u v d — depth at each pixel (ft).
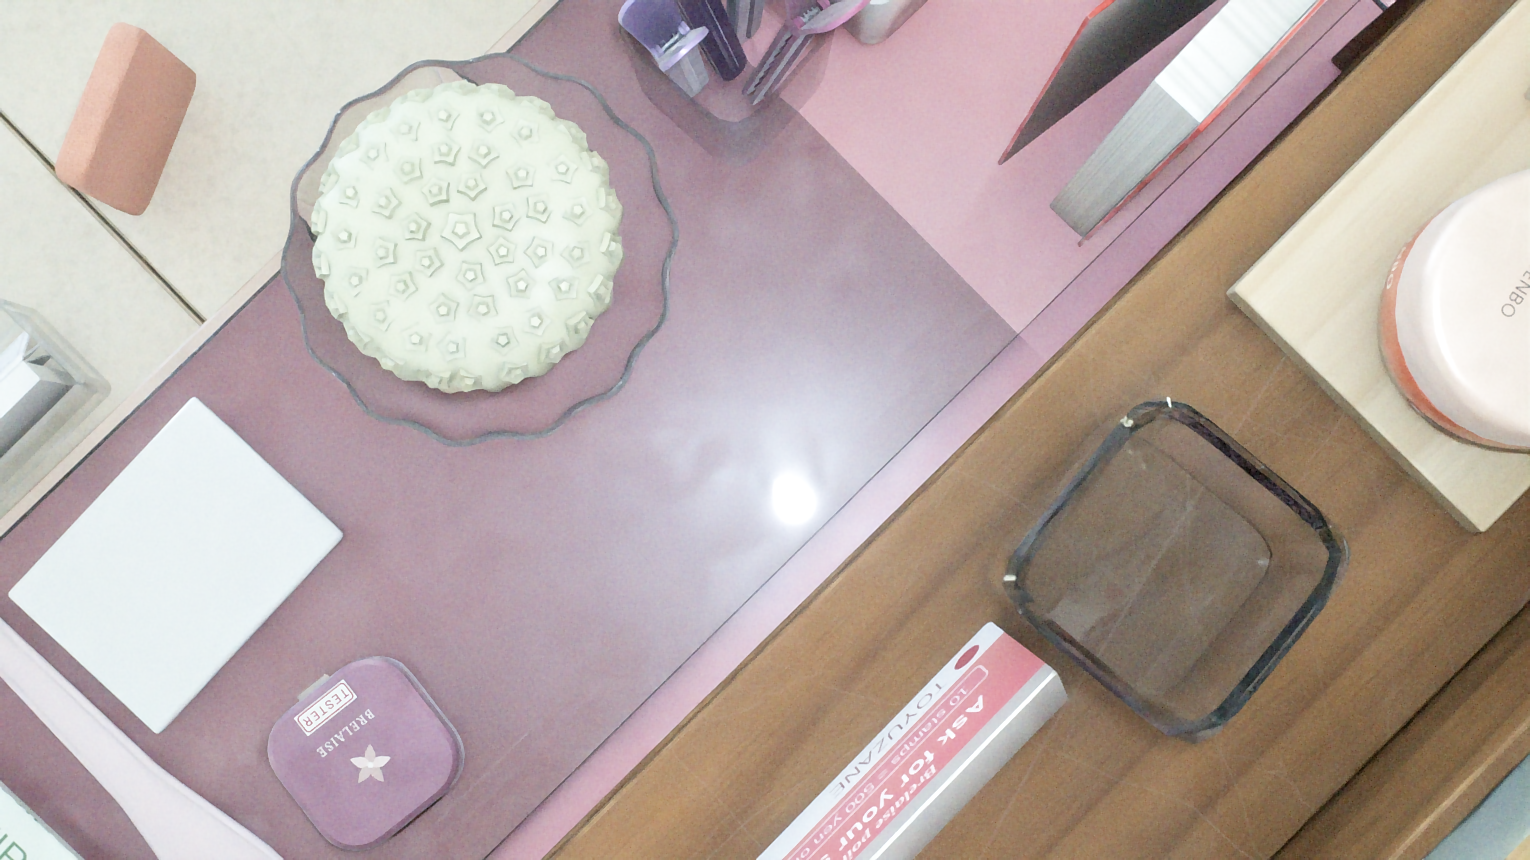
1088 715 1.713
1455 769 1.540
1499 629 1.716
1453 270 1.528
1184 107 1.778
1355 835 1.596
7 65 2.562
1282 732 1.712
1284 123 2.469
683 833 1.708
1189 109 1.778
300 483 2.450
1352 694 1.713
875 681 1.714
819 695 1.714
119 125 2.356
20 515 2.452
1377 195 1.698
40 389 2.375
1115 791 1.709
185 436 2.414
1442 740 1.614
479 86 2.141
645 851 1.708
